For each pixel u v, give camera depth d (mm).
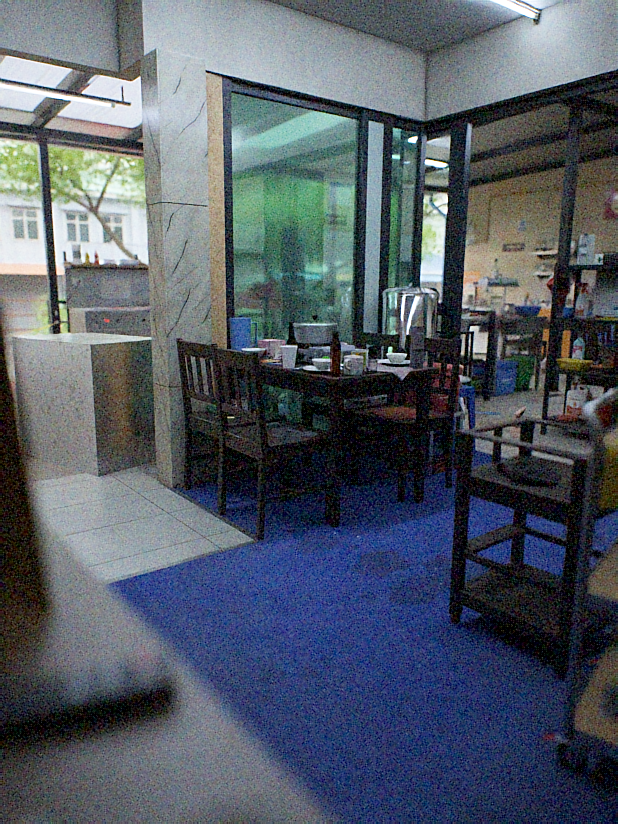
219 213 3786
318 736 1680
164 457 3739
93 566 2680
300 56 3916
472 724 1732
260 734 1685
